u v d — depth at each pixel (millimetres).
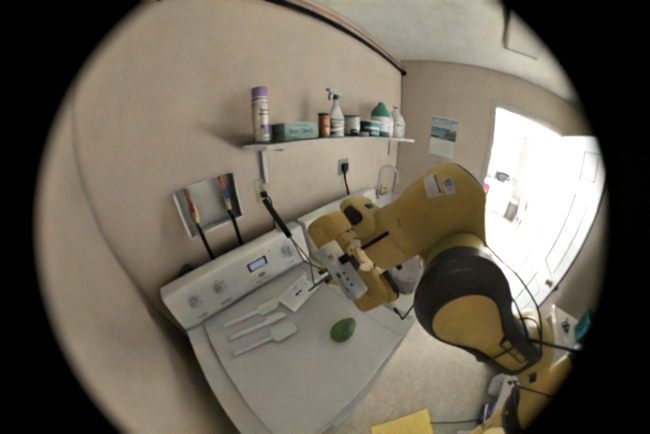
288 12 389
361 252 288
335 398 318
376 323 528
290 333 492
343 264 233
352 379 366
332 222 279
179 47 236
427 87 1172
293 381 363
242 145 641
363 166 1376
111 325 172
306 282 669
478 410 399
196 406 276
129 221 379
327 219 284
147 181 400
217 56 364
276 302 607
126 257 388
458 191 145
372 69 970
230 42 356
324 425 246
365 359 419
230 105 520
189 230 572
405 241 198
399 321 541
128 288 360
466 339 93
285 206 954
